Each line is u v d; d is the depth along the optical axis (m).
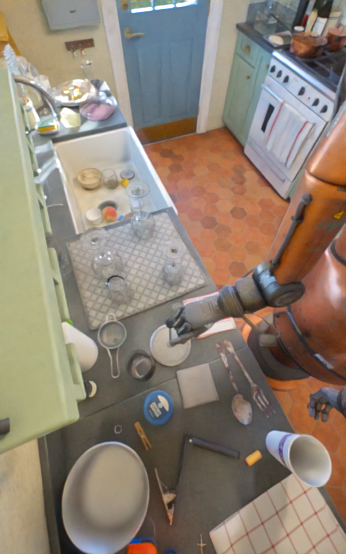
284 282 0.364
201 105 2.543
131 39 1.879
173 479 0.602
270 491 0.588
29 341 0.156
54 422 0.135
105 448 0.617
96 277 0.865
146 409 0.644
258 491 0.592
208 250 2.024
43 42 1.707
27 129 0.355
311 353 0.612
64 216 1.009
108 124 1.327
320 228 0.283
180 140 2.743
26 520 0.450
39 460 0.550
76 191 1.427
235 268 1.942
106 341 0.759
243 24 2.029
